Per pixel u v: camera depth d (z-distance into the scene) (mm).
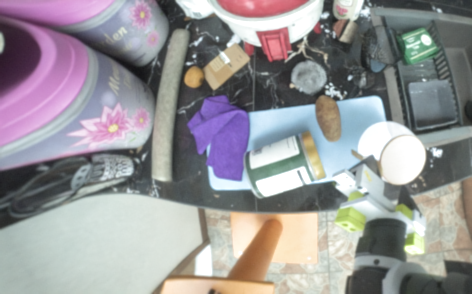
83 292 449
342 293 876
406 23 602
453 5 603
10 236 365
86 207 427
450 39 701
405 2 595
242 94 503
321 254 975
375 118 476
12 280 378
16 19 280
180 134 471
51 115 229
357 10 506
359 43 544
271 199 423
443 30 641
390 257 149
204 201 417
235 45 544
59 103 231
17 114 214
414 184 423
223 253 964
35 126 225
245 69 525
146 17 433
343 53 535
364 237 178
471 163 426
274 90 505
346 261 950
